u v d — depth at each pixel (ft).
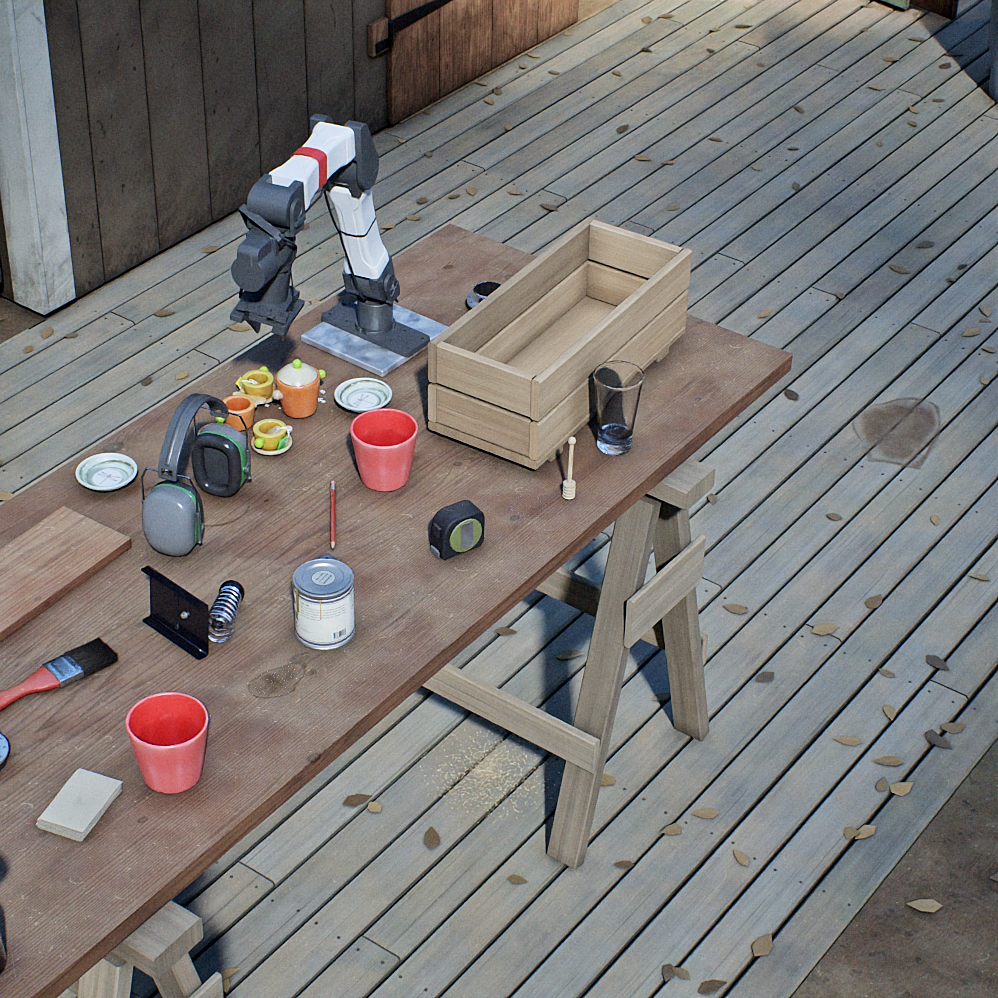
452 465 11.161
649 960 11.757
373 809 12.659
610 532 14.973
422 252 13.003
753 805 12.834
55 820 8.903
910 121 20.430
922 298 17.713
